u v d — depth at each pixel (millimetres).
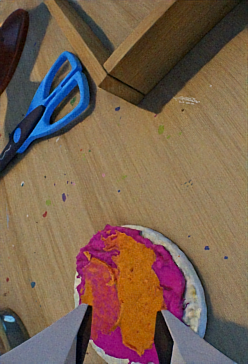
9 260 248
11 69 283
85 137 197
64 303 193
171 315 106
